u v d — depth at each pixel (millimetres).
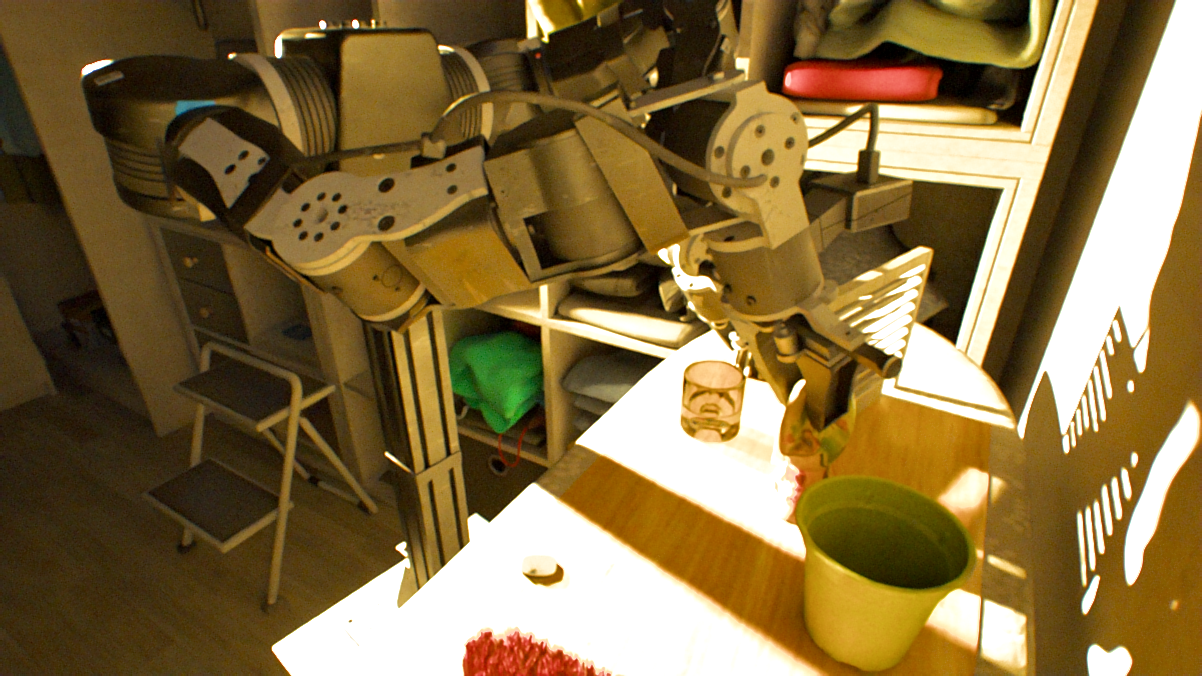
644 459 550
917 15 737
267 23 1301
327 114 488
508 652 310
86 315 2487
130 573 1603
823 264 952
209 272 1846
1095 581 408
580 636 391
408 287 368
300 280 383
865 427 591
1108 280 585
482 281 352
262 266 1848
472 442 1540
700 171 289
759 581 428
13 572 1608
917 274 582
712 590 422
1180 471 330
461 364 1416
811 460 439
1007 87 748
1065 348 690
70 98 1714
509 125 620
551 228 334
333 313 1618
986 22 746
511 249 344
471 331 1570
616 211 324
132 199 443
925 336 762
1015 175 728
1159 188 503
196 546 1687
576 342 1330
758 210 313
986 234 909
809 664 372
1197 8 532
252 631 1446
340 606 932
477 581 432
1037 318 938
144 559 1646
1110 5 904
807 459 438
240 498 1506
